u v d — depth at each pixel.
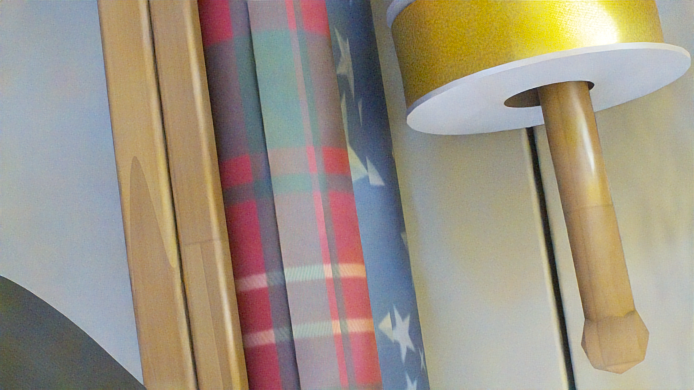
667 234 0.436
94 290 0.523
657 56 0.377
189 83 0.378
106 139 0.527
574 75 0.382
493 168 0.456
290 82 0.381
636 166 0.441
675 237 0.435
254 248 0.376
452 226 0.459
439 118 0.404
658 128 0.440
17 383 0.067
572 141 0.389
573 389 0.450
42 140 0.536
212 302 0.370
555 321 0.445
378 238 0.419
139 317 0.376
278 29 0.383
